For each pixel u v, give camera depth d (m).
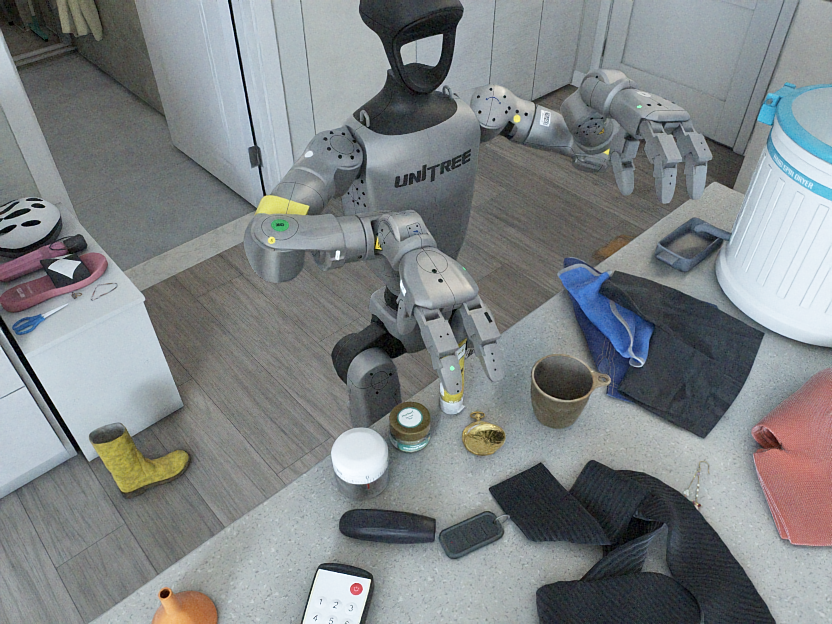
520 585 0.672
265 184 2.679
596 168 1.049
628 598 0.642
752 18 2.759
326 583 0.652
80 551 1.654
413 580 0.676
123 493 1.750
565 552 0.697
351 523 0.702
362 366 1.169
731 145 3.109
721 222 1.130
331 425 1.947
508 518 0.718
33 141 1.858
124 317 1.680
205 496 1.773
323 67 2.439
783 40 2.694
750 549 0.697
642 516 0.693
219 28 2.238
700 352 0.889
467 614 0.650
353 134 0.929
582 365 0.804
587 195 2.824
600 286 0.962
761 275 0.910
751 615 0.641
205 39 2.358
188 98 2.727
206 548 0.701
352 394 1.194
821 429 0.767
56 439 1.705
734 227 0.976
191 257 2.515
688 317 0.949
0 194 1.884
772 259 0.884
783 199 0.842
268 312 2.299
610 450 0.791
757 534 0.709
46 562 1.631
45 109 3.452
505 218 2.701
